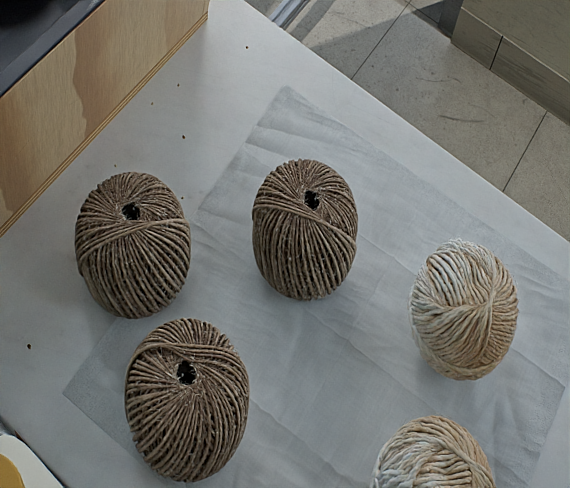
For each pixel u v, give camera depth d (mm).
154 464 569
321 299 673
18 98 581
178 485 585
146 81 757
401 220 721
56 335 628
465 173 759
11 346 619
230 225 696
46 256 660
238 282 670
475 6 2028
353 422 625
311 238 618
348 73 2033
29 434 589
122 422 601
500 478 619
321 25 2100
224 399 545
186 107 752
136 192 615
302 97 776
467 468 530
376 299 679
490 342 592
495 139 1992
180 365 559
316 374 640
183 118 746
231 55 791
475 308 589
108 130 728
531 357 673
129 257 588
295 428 614
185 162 722
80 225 604
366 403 634
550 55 1972
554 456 635
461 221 731
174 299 655
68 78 629
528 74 2037
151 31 714
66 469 580
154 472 587
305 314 664
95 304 645
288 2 1809
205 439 538
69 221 678
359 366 648
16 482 350
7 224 661
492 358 604
